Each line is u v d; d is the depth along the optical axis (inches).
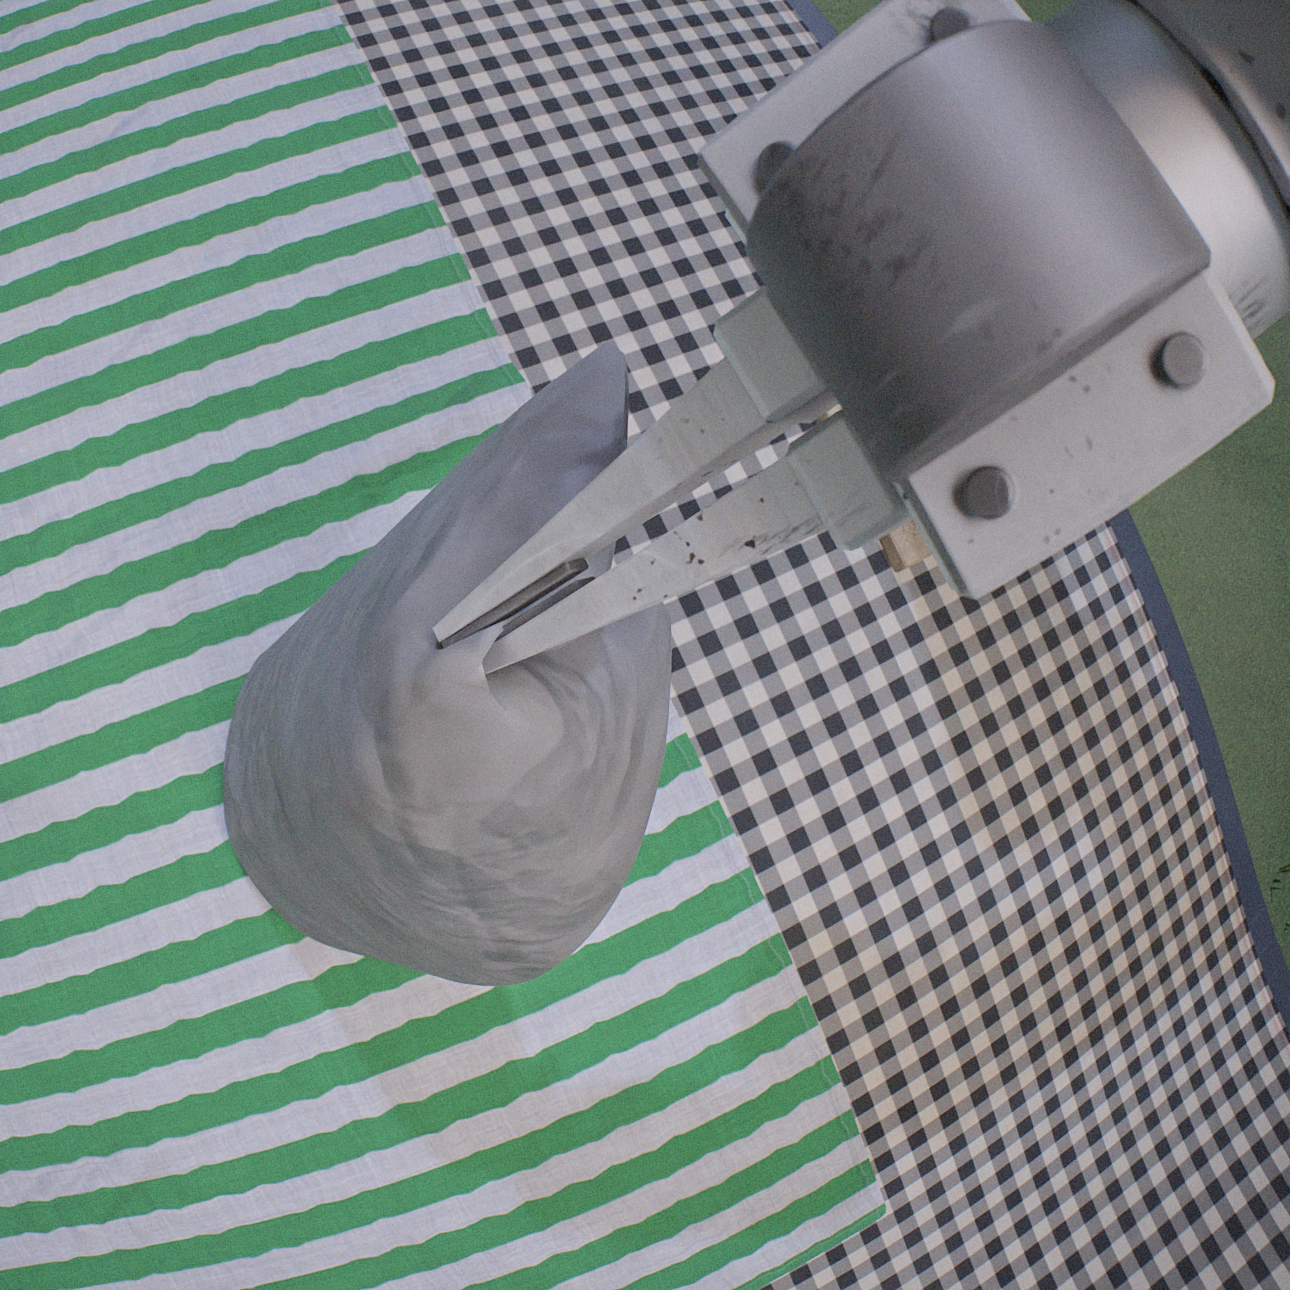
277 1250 17.96
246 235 26.40
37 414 24.23
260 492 23.71
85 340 25.01
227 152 27.27
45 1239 17.30
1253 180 3.40
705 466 6.03
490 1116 19.63
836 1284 18.13
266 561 23.52
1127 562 25.69
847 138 3.66
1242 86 3.17
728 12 31.02
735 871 21.95
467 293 26.35
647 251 27.34
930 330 3.56
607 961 21.06
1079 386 3.86
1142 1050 20.51
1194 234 3.25
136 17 28.83
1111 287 3.12
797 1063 20.40
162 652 22.58
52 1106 18.69
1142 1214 18.80
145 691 22.25
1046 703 23.92
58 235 25.98
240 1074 19.51
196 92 27.93
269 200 26.83
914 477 4.35
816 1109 19.98
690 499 24.99
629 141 28.61
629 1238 18.62
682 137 28.87
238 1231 18.05
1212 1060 20.38
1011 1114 19.91
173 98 27.80
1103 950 21.59
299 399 24.95
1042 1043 20.65
